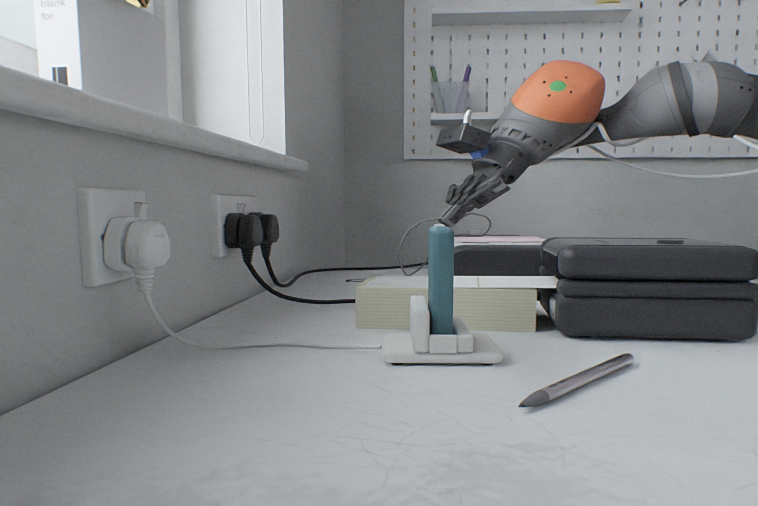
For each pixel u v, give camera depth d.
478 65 1.558
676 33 1.512
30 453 0.305
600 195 1.599
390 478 0.277
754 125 1.022
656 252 0.540
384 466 0.290
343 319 0.663
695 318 0.542
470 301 0.599
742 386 0.418
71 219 0.447
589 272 0.547
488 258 0.797
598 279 0.556
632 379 0.435
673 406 0.376
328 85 1.407
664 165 1.577
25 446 0.314
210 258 0.713
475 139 0.980
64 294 0.440
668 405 0.378
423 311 0.463
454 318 0.535
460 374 0.447
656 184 1.585
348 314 0.694
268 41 1.016
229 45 1.021
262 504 0.253
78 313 0.457
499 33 1.543
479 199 1.011
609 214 1.604
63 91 0.383
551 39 1.536
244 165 0.828
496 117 1.476
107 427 0.341
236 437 0.326
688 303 0.542
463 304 0.600
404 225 1.648
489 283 0.626
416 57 1.566
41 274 0.414
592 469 0.287
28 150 0.399
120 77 0.596
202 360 0.488
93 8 0.556
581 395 0.398
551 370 0.458
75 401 0.386
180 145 0.581
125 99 0.605
